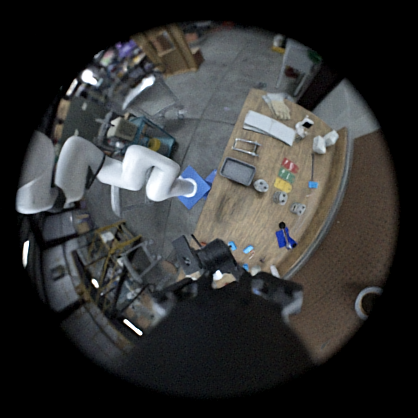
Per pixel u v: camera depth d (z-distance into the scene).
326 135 0.212
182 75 0.885
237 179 0.509
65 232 3.150
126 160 0.179
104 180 0.165
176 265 2.070
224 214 0.583
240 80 0.729
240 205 0.542
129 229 2.542
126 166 0.186
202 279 0.093
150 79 0.391
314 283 0.215
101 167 0.138
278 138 0.361
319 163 0.313
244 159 0.472
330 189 0.288
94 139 0.747
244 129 0.420
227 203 0.562
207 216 0.619
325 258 0.225
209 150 1.322
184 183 0.439
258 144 0.410
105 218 3.413
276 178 0.442
